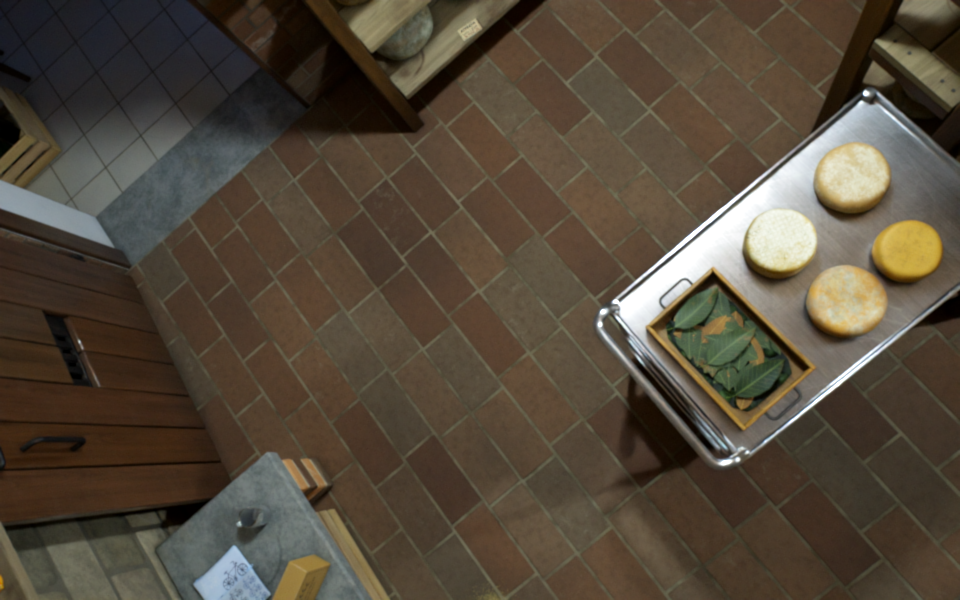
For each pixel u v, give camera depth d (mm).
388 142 2985
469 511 2655
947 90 1640
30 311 2437
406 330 2830
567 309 2694
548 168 2804
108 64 3397
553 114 2837
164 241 3161
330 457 2814
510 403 2685
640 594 2471
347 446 2807
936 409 2356
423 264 2858
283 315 2964
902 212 1684
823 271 1703
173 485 2545
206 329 3037
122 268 3143
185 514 2774
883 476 2359
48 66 3480
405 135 2972
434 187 2902
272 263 3017
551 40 2892
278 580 2361
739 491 2452
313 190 3029
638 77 2781
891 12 1616
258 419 2913
